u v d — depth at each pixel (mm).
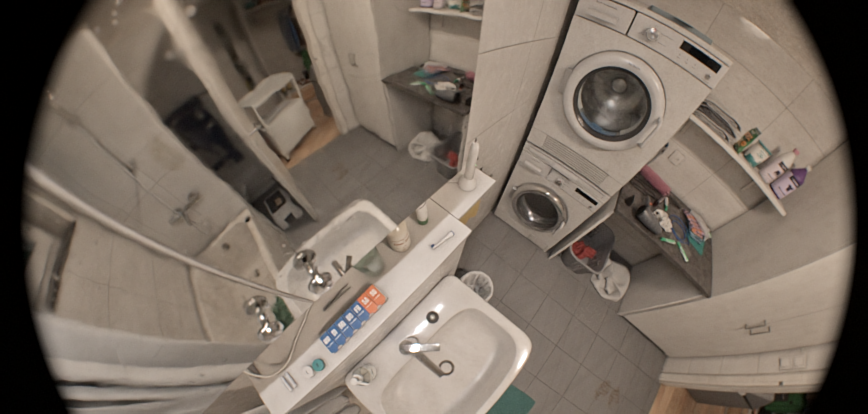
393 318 561
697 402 838
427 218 560
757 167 444
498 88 578
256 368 360
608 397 1093
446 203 610
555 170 1128
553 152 1061
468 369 724
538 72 725
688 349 917
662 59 402
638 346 1270
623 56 482
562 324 1433
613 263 1548
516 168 1348
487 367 721
